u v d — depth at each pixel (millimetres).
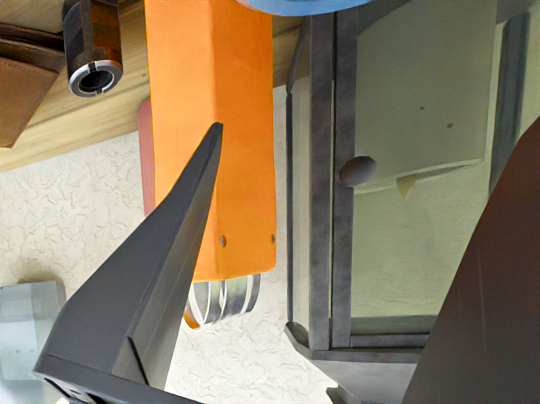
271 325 356
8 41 187
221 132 89
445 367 74
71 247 434
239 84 148
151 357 93
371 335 195
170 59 149
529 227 60
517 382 56
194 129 146
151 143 288
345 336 201
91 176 406
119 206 398
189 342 395
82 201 416
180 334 397
